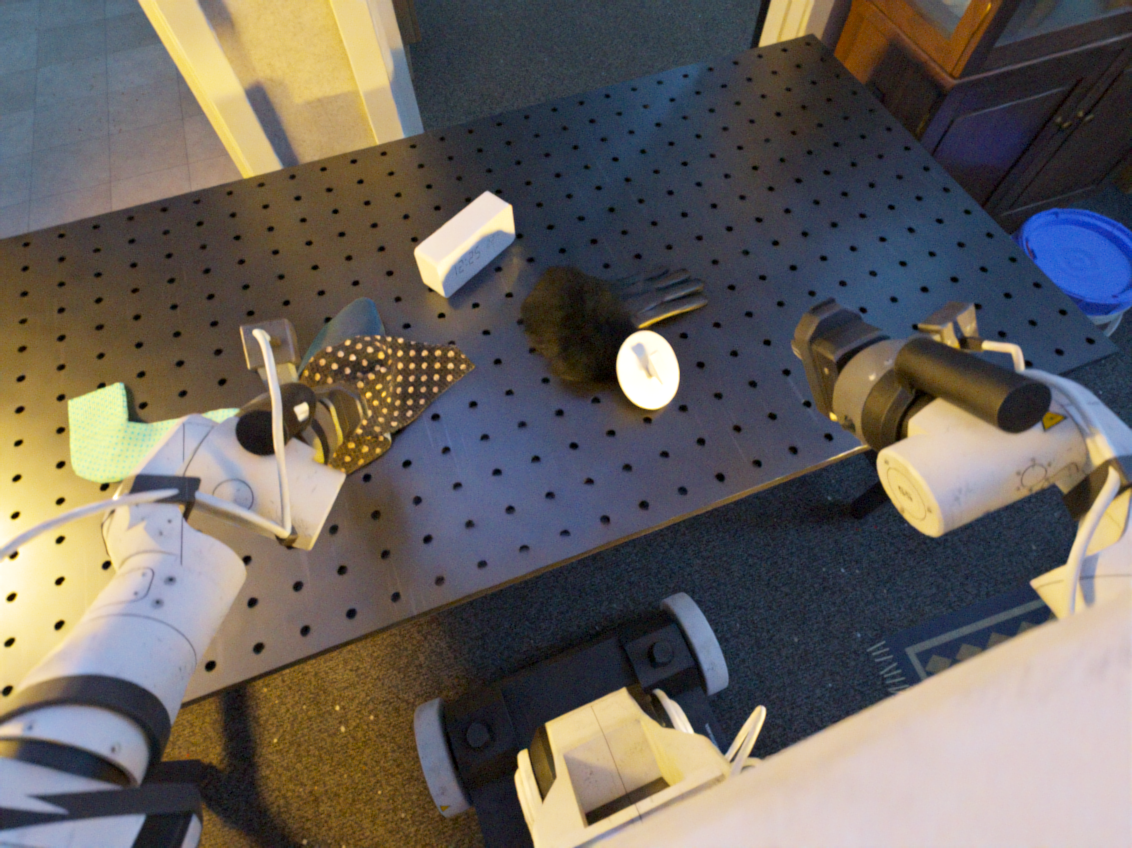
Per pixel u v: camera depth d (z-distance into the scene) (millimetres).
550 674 1115
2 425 779
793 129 1018
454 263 829
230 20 967
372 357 753
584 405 781
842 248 896
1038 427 372
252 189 970
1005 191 1556
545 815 471
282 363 557
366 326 811
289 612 667
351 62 1068
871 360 477
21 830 224
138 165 2038
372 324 817
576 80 2215
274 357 555
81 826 235
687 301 835
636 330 789
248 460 427
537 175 976
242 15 967
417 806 1187
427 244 818
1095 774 56
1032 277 866
